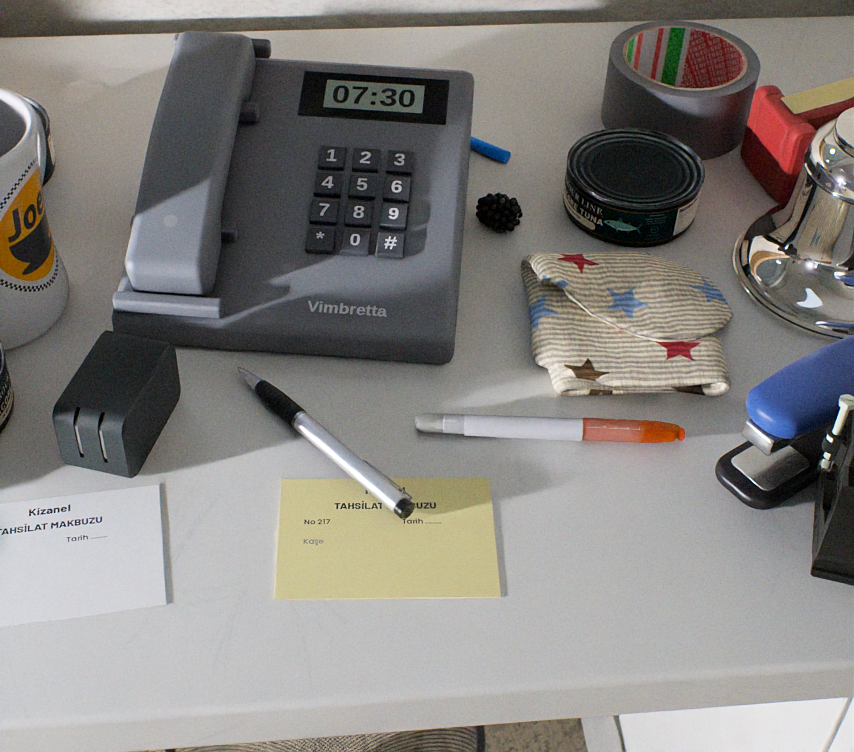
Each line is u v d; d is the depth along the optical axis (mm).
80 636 588
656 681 582
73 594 604
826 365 646
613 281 749
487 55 967
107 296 758
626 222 791
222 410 694
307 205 756
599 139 836
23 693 566
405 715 580
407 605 606
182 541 629
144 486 653
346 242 738
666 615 606
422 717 582
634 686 583
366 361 724
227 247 740
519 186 848
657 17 1054
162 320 716
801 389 632
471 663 584
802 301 748
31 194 682
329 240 739
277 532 635
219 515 641
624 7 1045
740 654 591
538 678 579
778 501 651
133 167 852
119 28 1013
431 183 764
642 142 836
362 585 612
